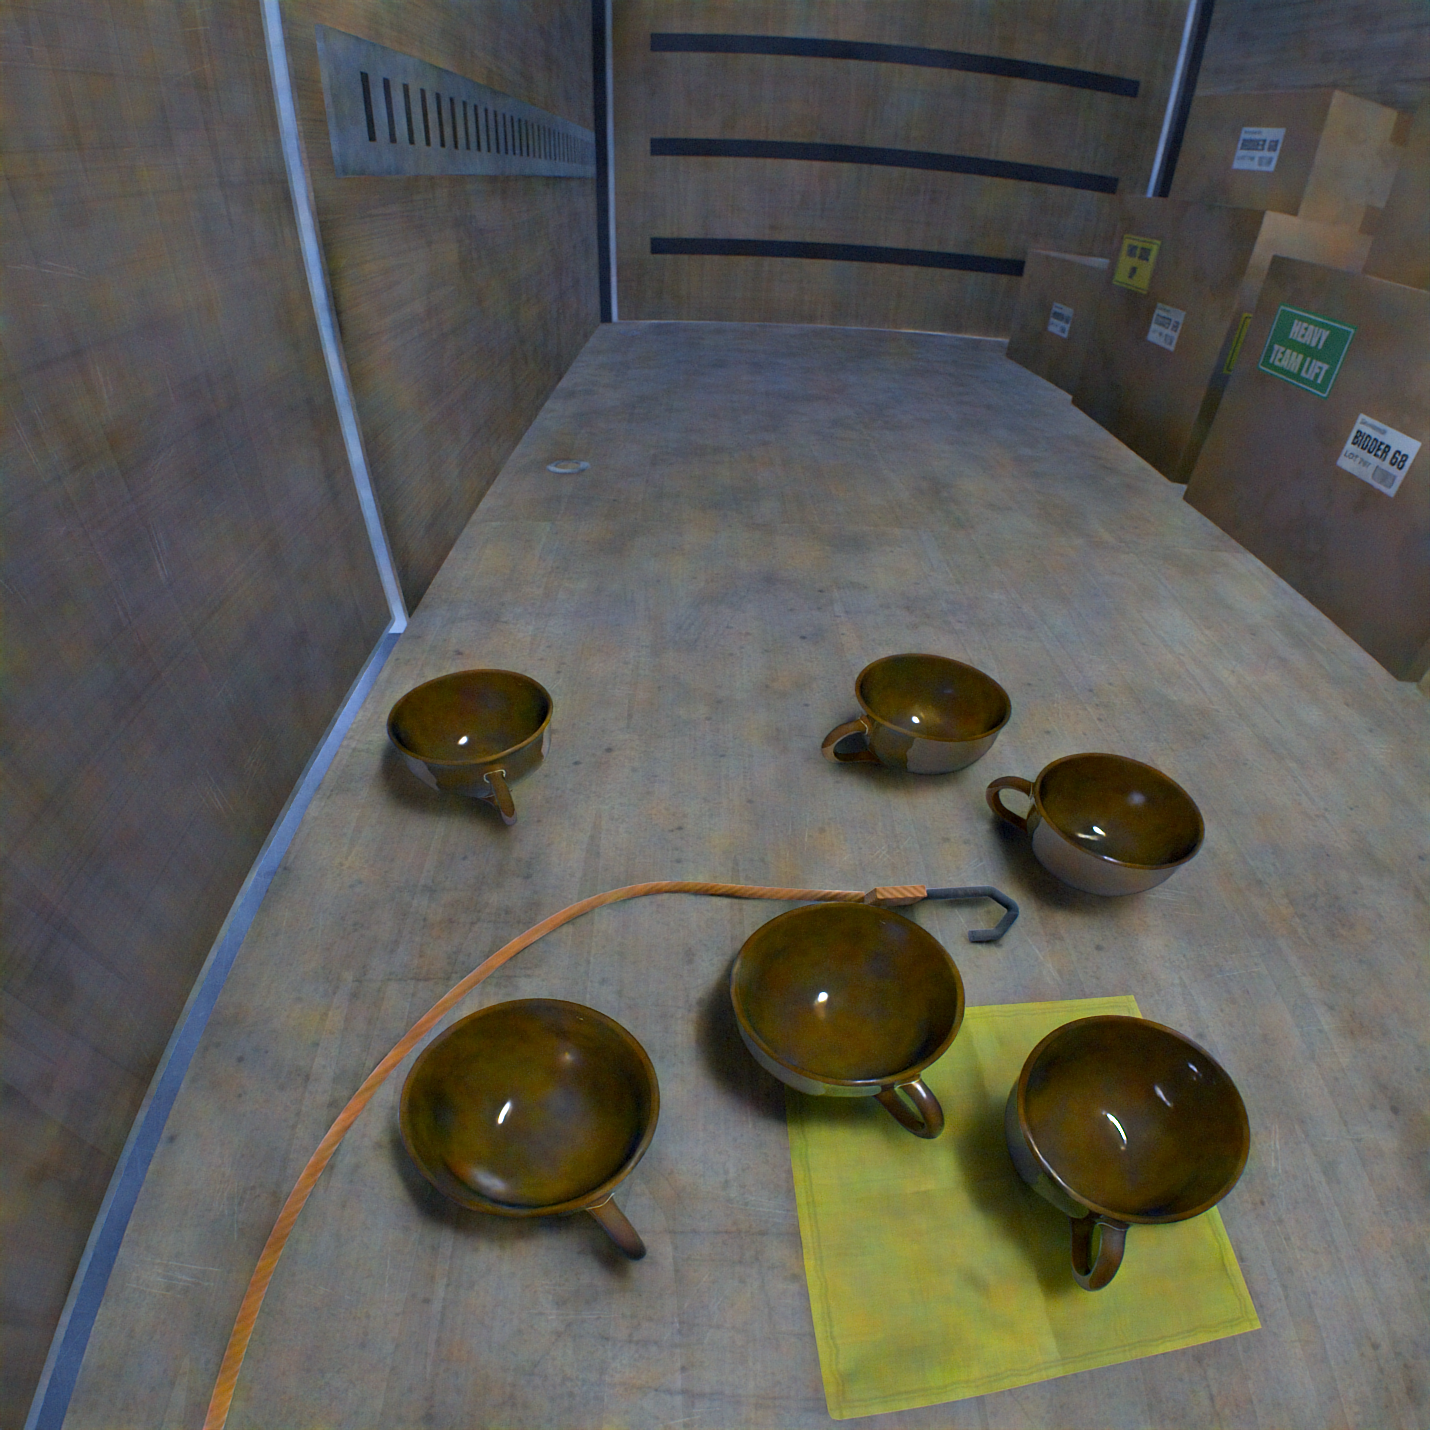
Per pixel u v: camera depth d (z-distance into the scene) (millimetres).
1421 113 573
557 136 1155
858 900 457
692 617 733
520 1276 303
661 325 1933
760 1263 312
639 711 619
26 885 273
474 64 707
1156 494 1065
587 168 1494
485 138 770
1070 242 1791
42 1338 235
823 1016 405
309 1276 294
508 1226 321
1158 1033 341
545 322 1256
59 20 205
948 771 540
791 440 1157
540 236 1151
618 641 698
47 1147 266
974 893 461
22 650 270
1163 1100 346
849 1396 265
